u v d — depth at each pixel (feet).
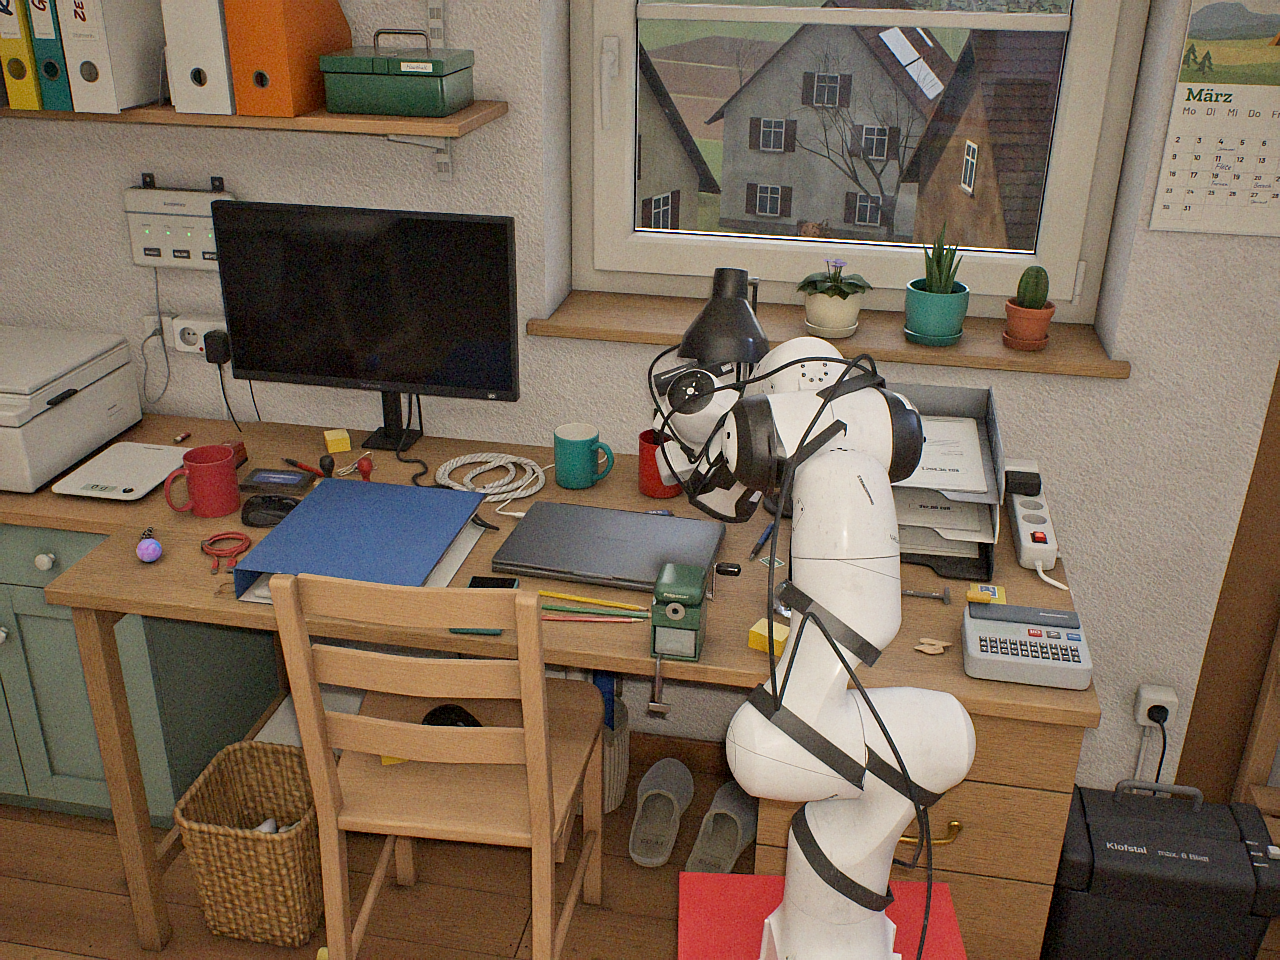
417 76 6.292
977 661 5.320
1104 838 6.254
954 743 4.039
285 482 6.979
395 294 6.986
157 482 7.101
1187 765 7.894
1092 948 6.357
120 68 6.336
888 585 4.028
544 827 5.706
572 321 7.427
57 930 7.187
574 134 7.641
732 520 5.595
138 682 7.280
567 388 7.636
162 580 6.054
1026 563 6.267
